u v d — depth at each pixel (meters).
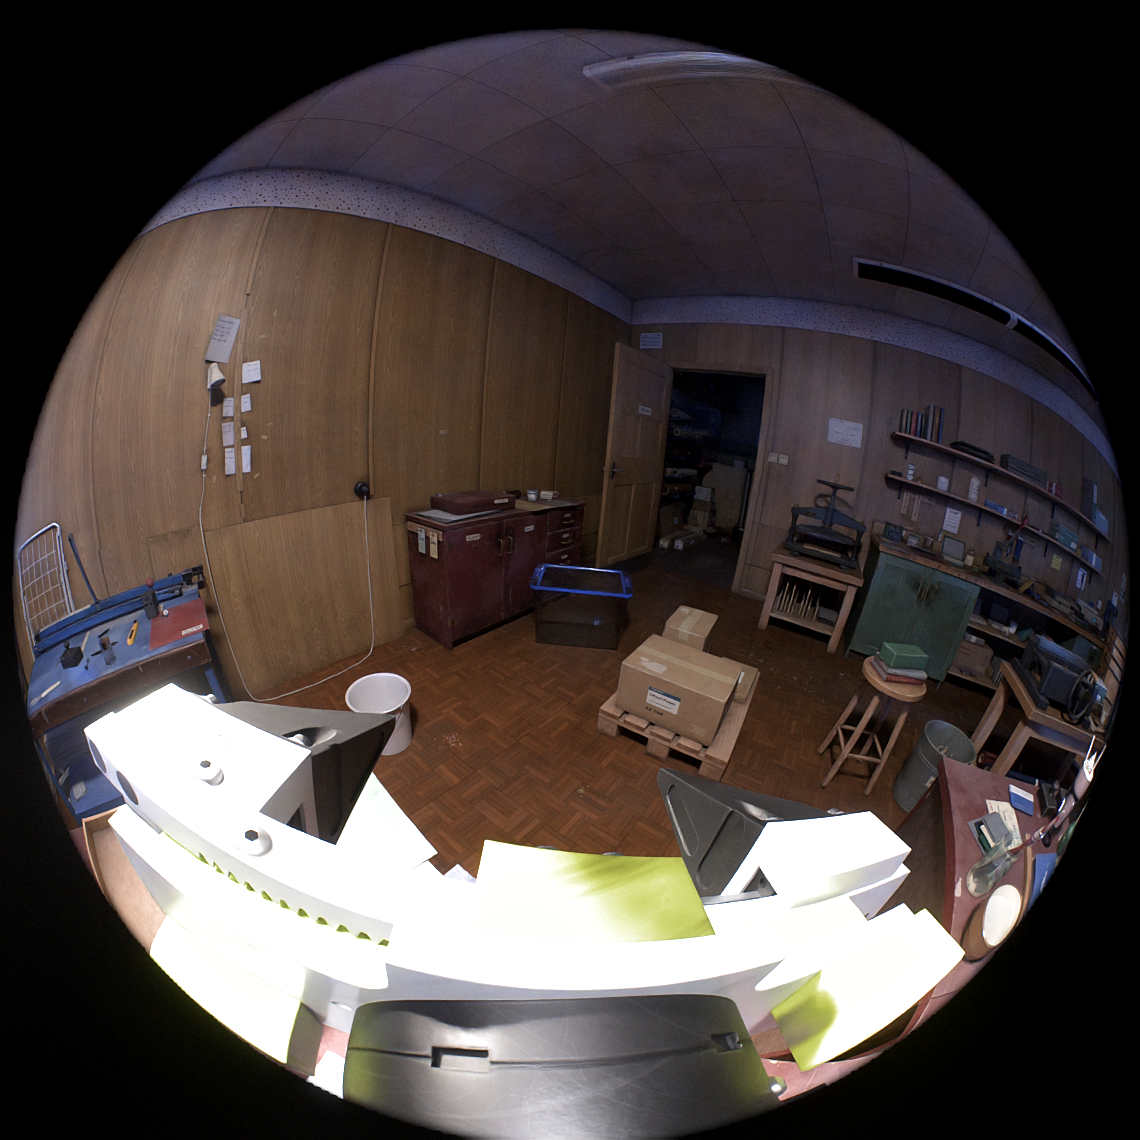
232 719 0.056
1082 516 0.956
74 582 0.643
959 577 1.725
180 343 0.822
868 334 2.089
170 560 1.108
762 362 2.751
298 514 1.624
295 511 1.611
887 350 2.045
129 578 0.936
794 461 2.859
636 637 2.572
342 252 1.240
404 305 1.662
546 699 1.893
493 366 2.313
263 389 1.267
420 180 1.207
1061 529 1.215
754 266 2.023
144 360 0.695
